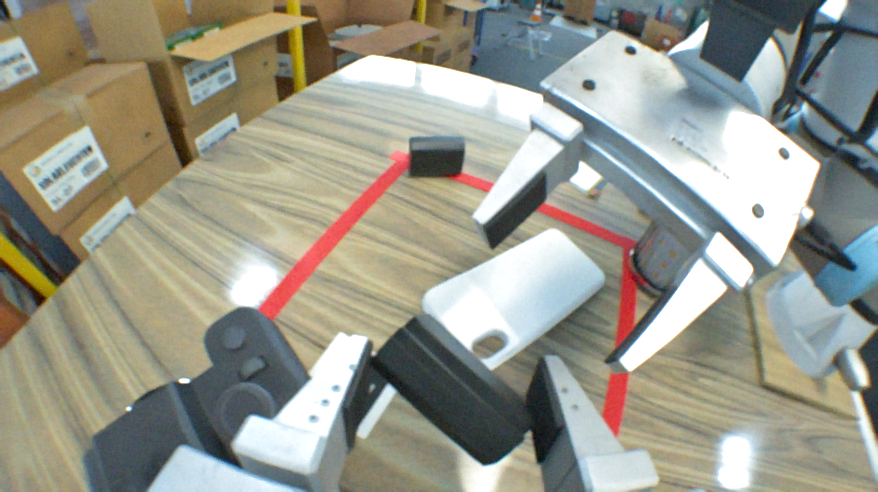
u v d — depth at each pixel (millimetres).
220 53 501
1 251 283
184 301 218
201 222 274
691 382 202
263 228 275
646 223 325
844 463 129
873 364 431
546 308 234
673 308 87
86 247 459
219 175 322
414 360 96
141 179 563
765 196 80
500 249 281
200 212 283
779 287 237
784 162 80
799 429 159
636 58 120
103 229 494
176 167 655
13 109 367
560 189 345
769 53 89
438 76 533
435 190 324
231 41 545
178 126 641
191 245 255
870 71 99
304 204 298
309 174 328
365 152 359
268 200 299
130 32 470
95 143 414
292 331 216
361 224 287
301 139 372
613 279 268
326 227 282
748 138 89
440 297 233
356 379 92
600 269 275
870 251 79
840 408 157
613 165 120
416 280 254
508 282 247
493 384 101
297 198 303
